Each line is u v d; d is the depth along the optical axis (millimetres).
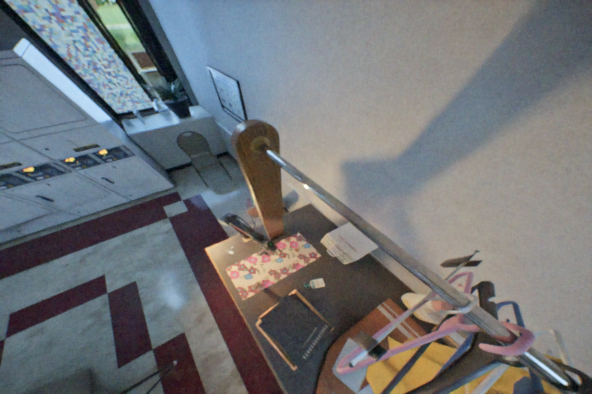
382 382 601
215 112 2387
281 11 693
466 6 358
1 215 1946
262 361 1546
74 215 2433
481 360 244
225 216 1074
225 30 1065
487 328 203
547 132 372
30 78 1301
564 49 306
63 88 1491
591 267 442
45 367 1536
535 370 183
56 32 1813
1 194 1821
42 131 1573
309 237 1374
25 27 1679
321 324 873
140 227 2435
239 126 406
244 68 1153
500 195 499
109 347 1618
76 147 1792
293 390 852
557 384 174
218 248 1324
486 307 320
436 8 389
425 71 466
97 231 2402
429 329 998
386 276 1183
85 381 1445
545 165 401
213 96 2032
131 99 2550
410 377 593
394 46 485
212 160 2632
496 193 503
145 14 1885
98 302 1853
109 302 1852
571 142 357
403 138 616
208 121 2724
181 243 2274
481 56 380
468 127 465
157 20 1956
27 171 1767
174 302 1845
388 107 593
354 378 873
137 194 2645
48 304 1846
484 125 440
